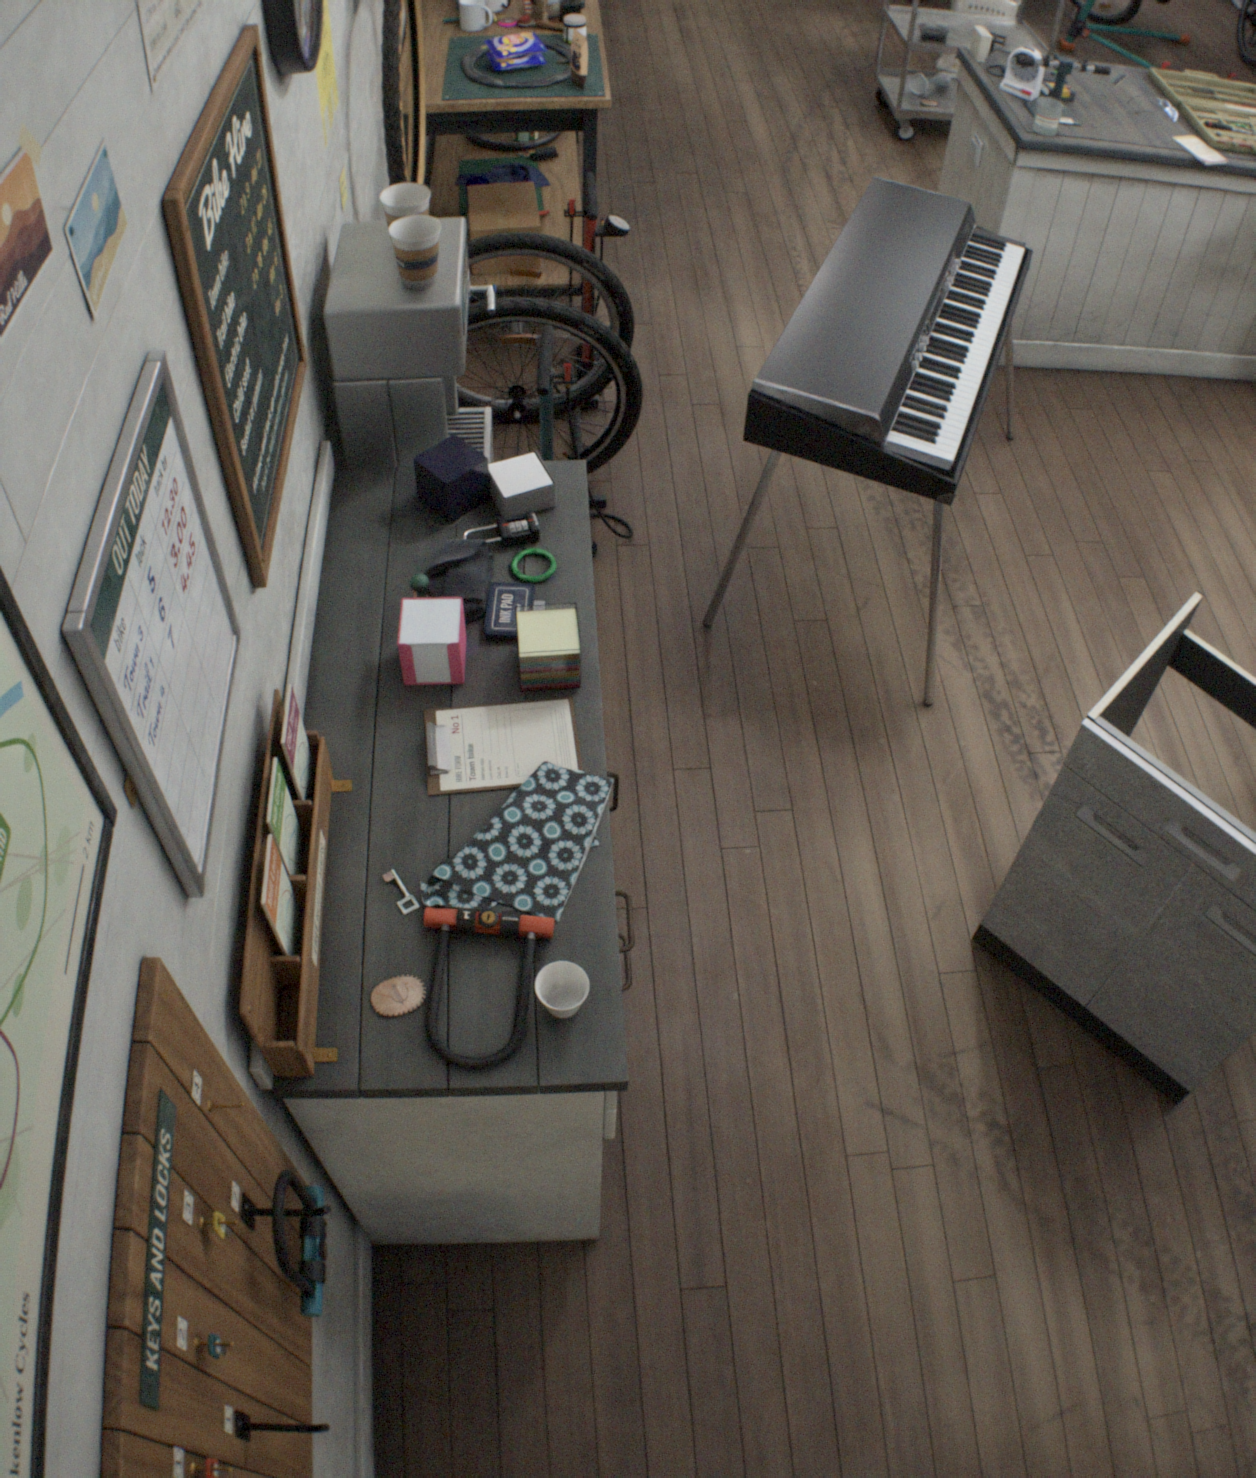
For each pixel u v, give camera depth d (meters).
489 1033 1.638
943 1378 2.159
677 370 3.950
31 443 0.903
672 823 2.918
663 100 5.194
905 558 3.474
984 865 2.875
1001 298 3.075
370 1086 1.583
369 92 2.815
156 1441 0.950
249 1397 1.266
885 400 2.662
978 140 3.709
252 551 1.636
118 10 1.019
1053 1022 2.632
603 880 1.788
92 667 1.006
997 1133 2.475
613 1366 2.168
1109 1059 2.578
